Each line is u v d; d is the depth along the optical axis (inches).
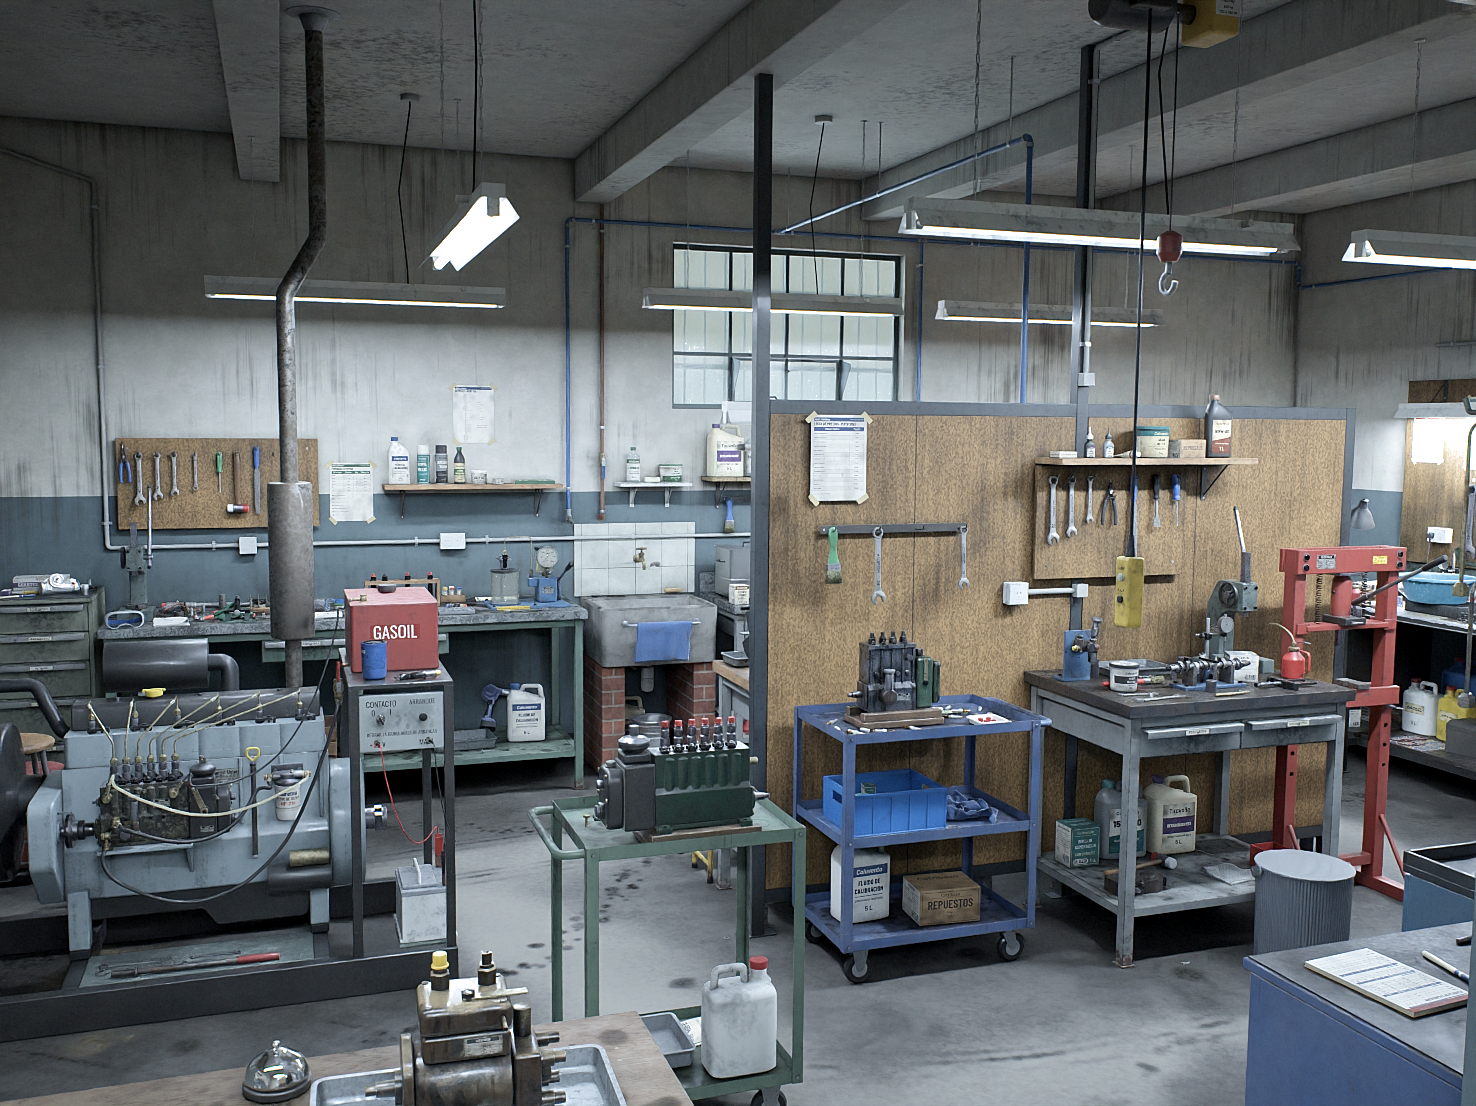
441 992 61.55
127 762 158.53
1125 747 170.47
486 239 147.02
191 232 246.64
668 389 280.14
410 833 226.61
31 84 212.73
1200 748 173.30
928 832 166.51
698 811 127.55
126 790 157.51
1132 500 115.18
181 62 199.05
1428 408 287.76
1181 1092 140.05
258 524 253.92
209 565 253.06
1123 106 200.08
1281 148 253.95
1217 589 196.80
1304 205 318.08
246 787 167.28
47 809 153.70
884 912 175.19
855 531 179.86
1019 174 237.40
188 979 155.51
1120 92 200.70
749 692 179.76
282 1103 64.68
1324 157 244.47
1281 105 220.34
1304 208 322.38
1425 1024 78.57
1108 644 196.48
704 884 202.49
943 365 301.23
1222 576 202.27
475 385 266.56
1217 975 170.15
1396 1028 78.01
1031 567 190.82
